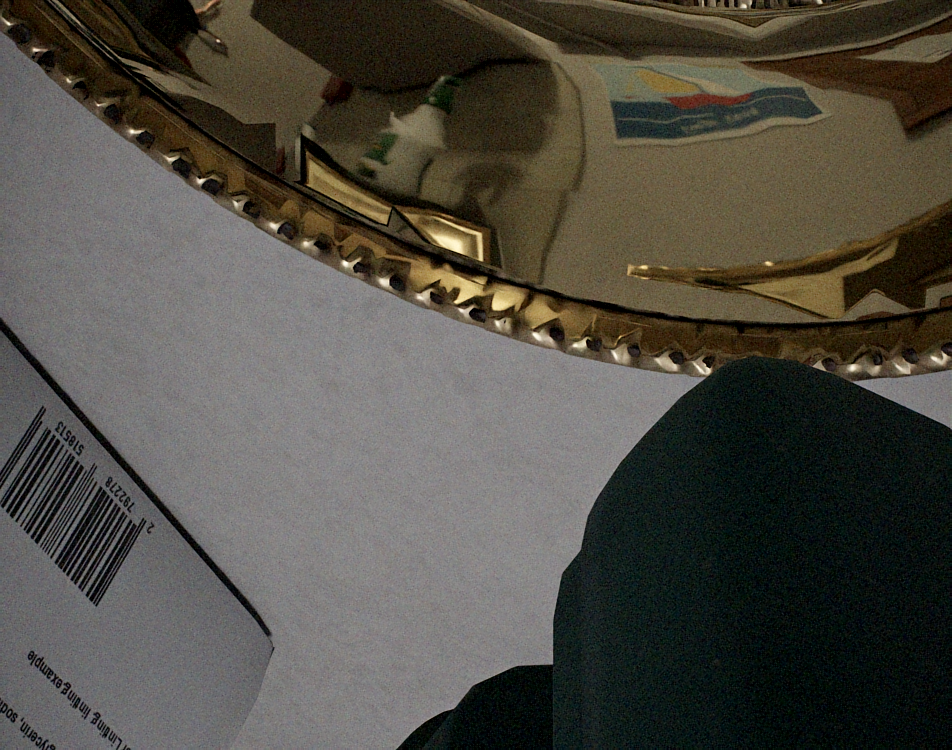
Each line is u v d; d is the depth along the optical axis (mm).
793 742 61
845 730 62
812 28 212
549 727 86
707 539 68
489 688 85
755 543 67
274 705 412
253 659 380
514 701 86
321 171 229
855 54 211
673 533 69
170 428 341
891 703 64
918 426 77
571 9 224
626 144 225
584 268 224
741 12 216
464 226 228
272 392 319
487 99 229
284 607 375
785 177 217
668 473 72
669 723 64
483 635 352
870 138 211
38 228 310
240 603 376
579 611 75
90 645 347
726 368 75
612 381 280
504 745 84
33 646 337
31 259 318
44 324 331
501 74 229
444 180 229
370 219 229
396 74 230
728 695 63
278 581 368
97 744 348
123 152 285
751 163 219
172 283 306
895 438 75
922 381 253
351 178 229
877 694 64
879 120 210
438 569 341
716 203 220
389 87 230
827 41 212
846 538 69
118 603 352
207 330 312
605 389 282
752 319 214
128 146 284
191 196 287
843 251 211
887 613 67
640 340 219
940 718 65
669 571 68
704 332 217
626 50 224
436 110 230
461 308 225
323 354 304
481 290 226
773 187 217
